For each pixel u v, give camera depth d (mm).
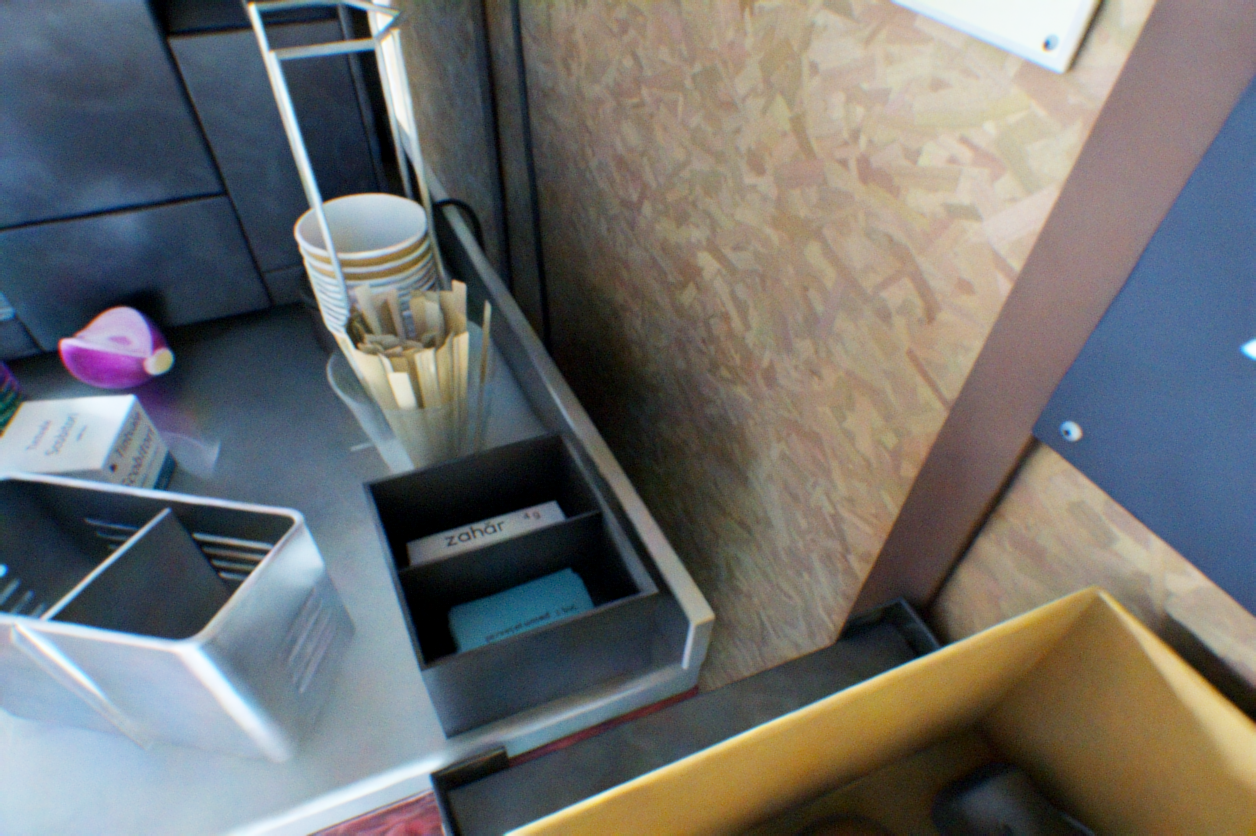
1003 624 279
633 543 477
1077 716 320
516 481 500
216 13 568
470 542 483
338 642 454
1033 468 328
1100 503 302
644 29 520
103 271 623
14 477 413
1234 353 228
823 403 460
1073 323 282
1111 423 273
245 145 596
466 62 958
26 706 417
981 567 377
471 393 633
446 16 978
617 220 666
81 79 526
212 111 570
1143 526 288
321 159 625
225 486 562
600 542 469
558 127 729
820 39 367
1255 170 209
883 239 369
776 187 436
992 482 344
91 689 374
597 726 478
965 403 344
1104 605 289
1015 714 355
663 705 492
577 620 389
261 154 605
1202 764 273
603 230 704
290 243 666
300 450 589
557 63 682
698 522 710
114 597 382
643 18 516
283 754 416
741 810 314
